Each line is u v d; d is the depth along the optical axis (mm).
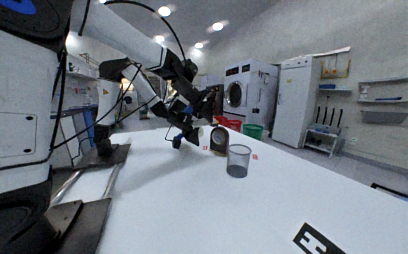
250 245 182
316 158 1736
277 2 2424
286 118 2234
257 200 286
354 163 1468
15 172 105
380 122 1303
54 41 113
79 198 259
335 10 1552
